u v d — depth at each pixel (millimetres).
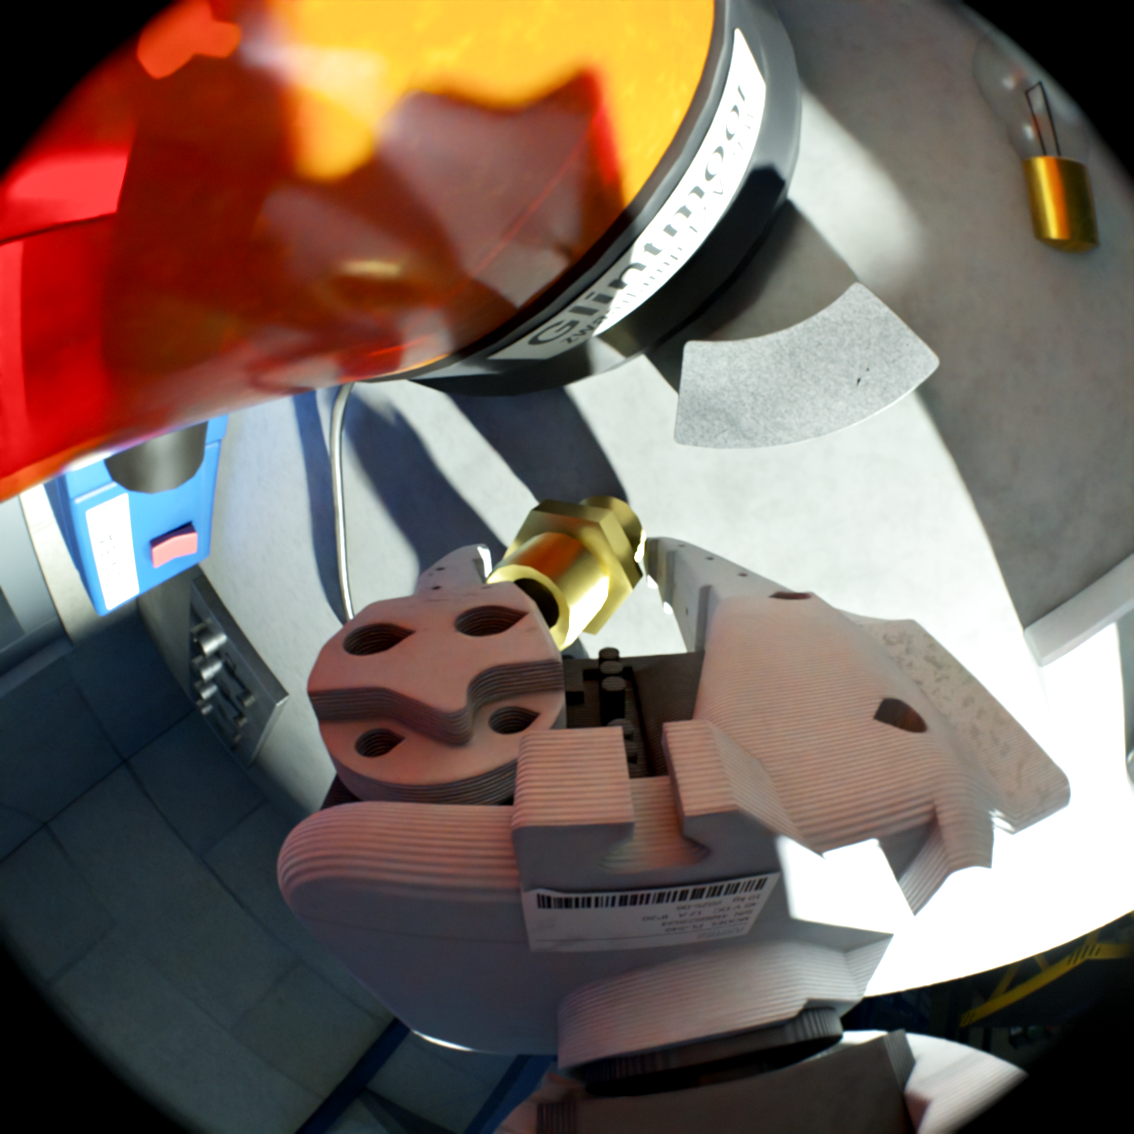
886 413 86
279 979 638
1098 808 70
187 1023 452
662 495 117
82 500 128
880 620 57
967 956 129
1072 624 70
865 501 95
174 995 475
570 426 120
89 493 131
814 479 99
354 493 166
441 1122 574
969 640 94
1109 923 694
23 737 343
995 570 85
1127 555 64
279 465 181
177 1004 467
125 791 655
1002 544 82
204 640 270
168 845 660
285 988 630
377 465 155
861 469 93
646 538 114
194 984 519
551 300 64
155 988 459
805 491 101
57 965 338
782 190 67
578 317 73
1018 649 87
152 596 378
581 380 107
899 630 50
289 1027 576
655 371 105
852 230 73
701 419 84
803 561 107
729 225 71
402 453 148
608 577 102
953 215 61
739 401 79
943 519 88
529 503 135
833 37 51
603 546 100
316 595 206
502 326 68
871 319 63
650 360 104
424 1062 669
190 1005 483
